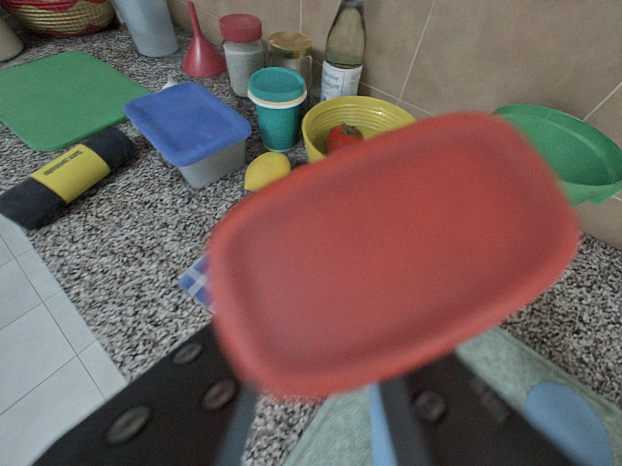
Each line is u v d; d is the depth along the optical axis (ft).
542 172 0.175
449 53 1.289
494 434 0.188
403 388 0.224
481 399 0.216
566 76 1.078
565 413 0.884
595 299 1.153
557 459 0.175
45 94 1.735
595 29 0.959
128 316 1.004
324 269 0.166
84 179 1.258
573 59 1.037
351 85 1.464
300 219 0.173
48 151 1.486
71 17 2.150
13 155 1.453
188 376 0.223
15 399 3.149
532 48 1.093
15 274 4.016
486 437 0.186
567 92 1.104
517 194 0.176
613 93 1.023
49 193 1.158
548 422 0.867
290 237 0.170
